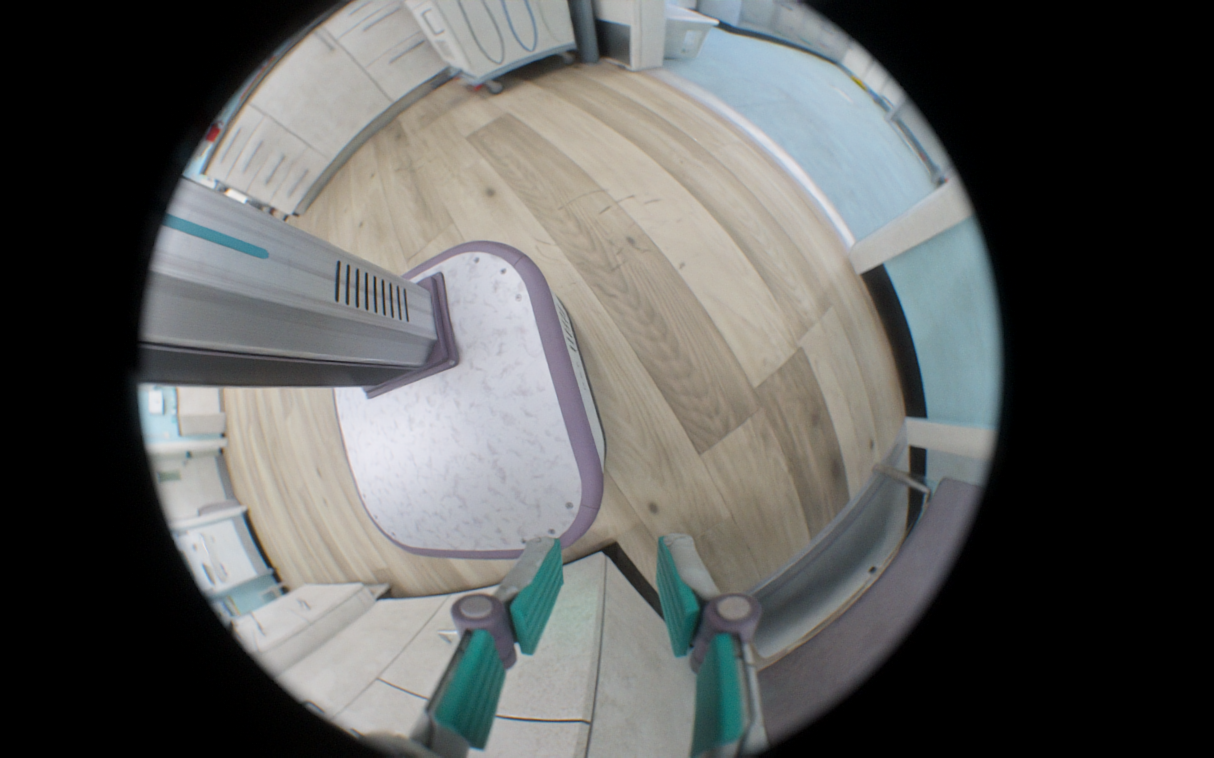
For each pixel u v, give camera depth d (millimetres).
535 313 280
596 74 577
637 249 527
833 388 434
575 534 262
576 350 415
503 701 112
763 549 438
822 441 432
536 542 83
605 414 521
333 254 137
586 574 353
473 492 281
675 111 526
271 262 79
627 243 531
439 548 286
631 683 154
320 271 124
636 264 526
